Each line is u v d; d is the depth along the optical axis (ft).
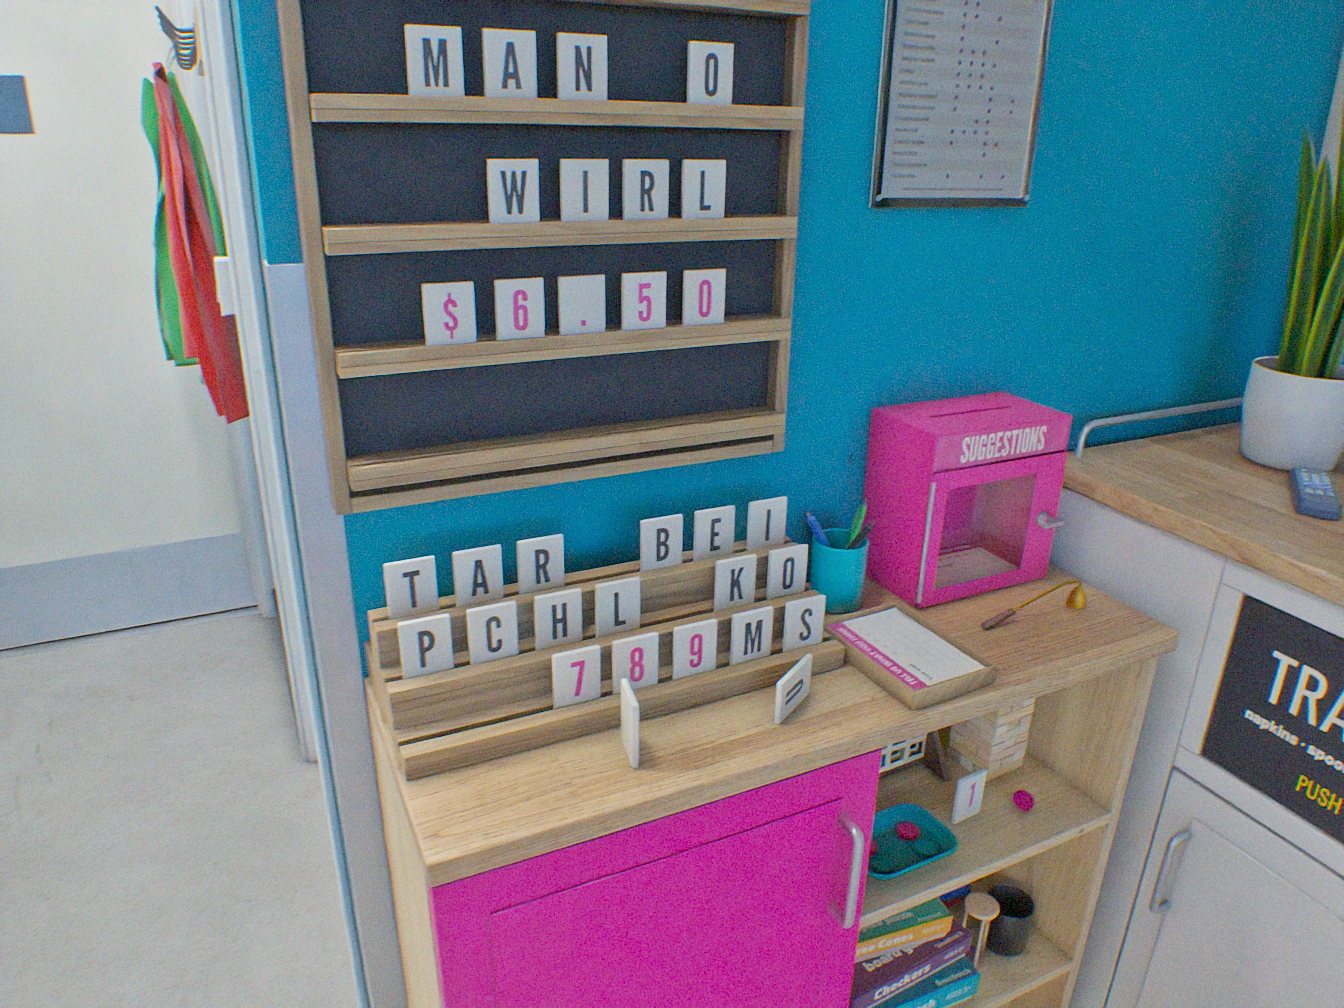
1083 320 4.265
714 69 2.947
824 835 3.098
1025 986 4.221
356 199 2.714
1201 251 4.473
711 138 3.135
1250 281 4.719
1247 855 3.628
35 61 7.547
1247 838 3.626
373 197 2.733
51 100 7.689
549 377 3.169
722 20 3.014
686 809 2.798
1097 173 4.005
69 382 8.463
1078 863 4.240
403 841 2.884
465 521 3.252
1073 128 3.862
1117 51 3.830
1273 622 3.422
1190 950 3.925
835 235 3.525
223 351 7.170
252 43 2.497
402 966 3.750
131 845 6.585
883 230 3.613
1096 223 4.100
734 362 3.470
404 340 2.904
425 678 2.860
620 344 3.097
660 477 3.542
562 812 2.628
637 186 2.966
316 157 2.629
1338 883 3.307
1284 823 3.475
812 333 3.628
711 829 2.865
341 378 2.739
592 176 2.892
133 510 9.079
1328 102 4.540
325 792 3.781
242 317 6.262
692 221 3.062
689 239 3.078
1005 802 4.085
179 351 7.882
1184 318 4.580
